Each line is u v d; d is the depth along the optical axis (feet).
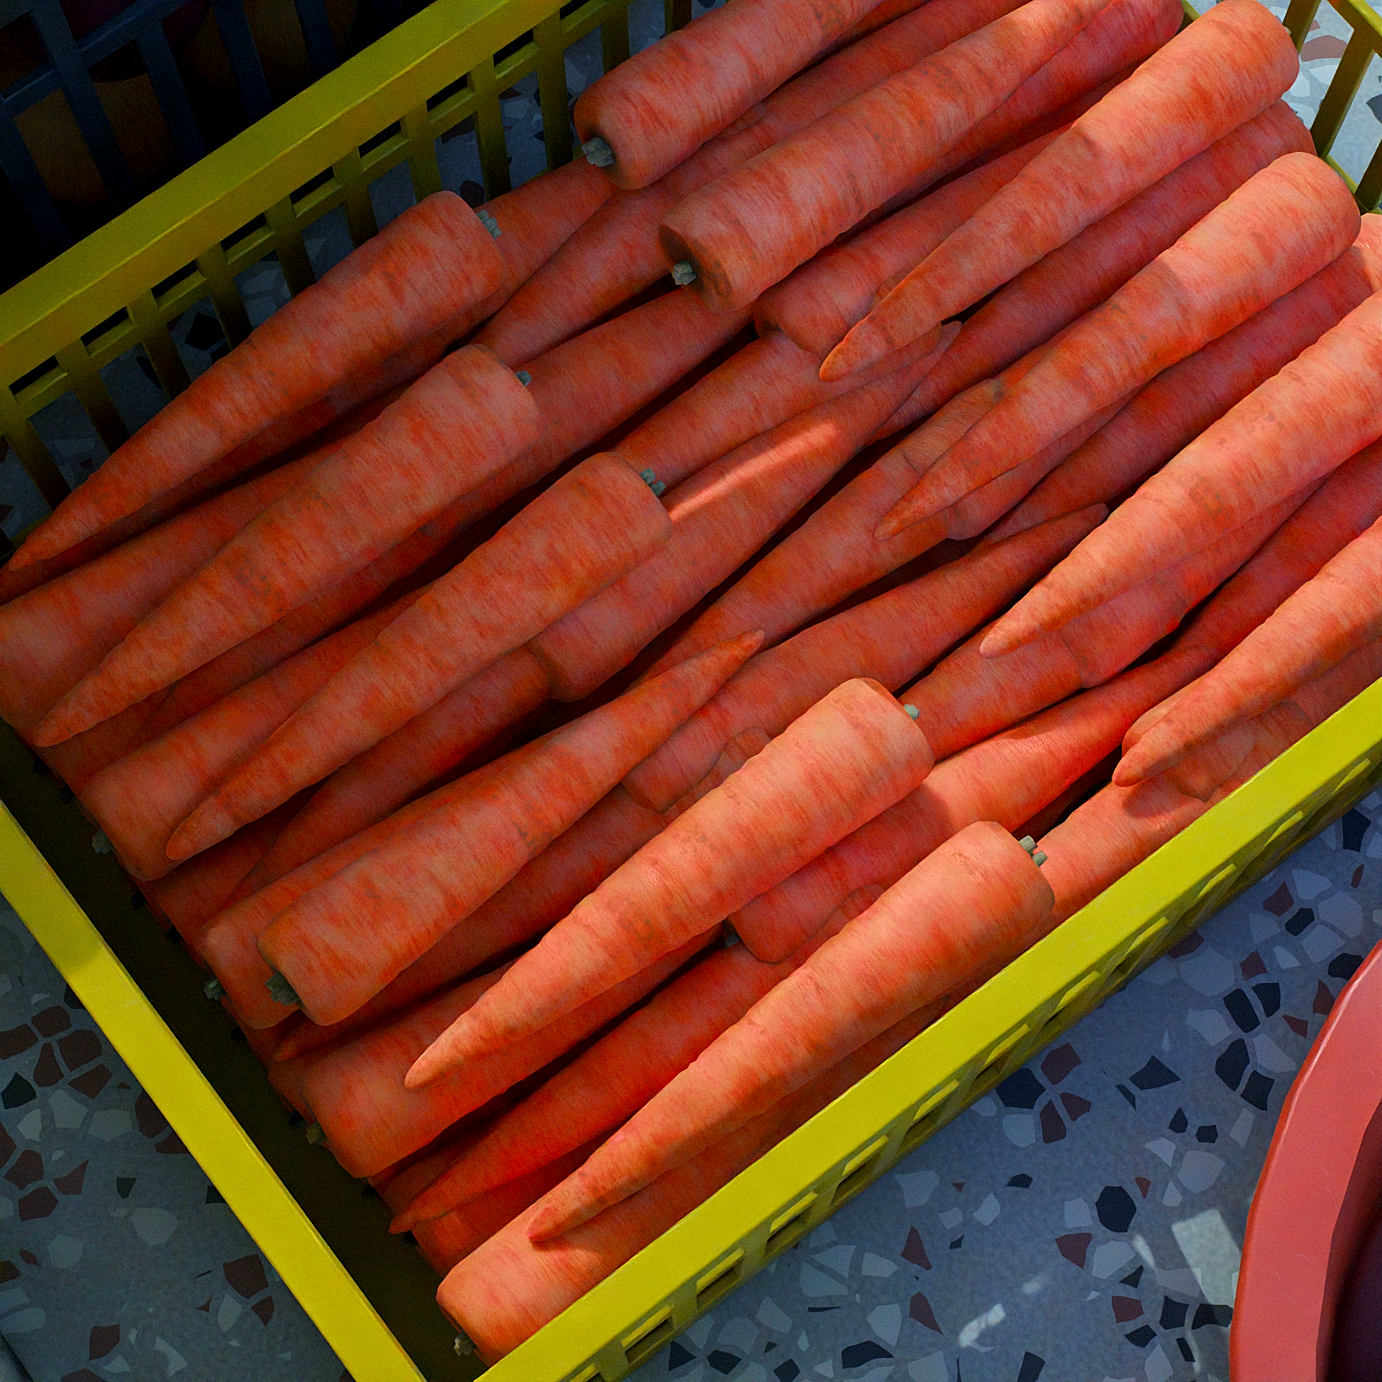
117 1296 2.705
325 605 2.602
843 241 2.731
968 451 2.561
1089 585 2.507
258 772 2.479
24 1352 2.692
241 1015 2.492
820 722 2.432
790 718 2.547
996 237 2.591
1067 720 2.567
